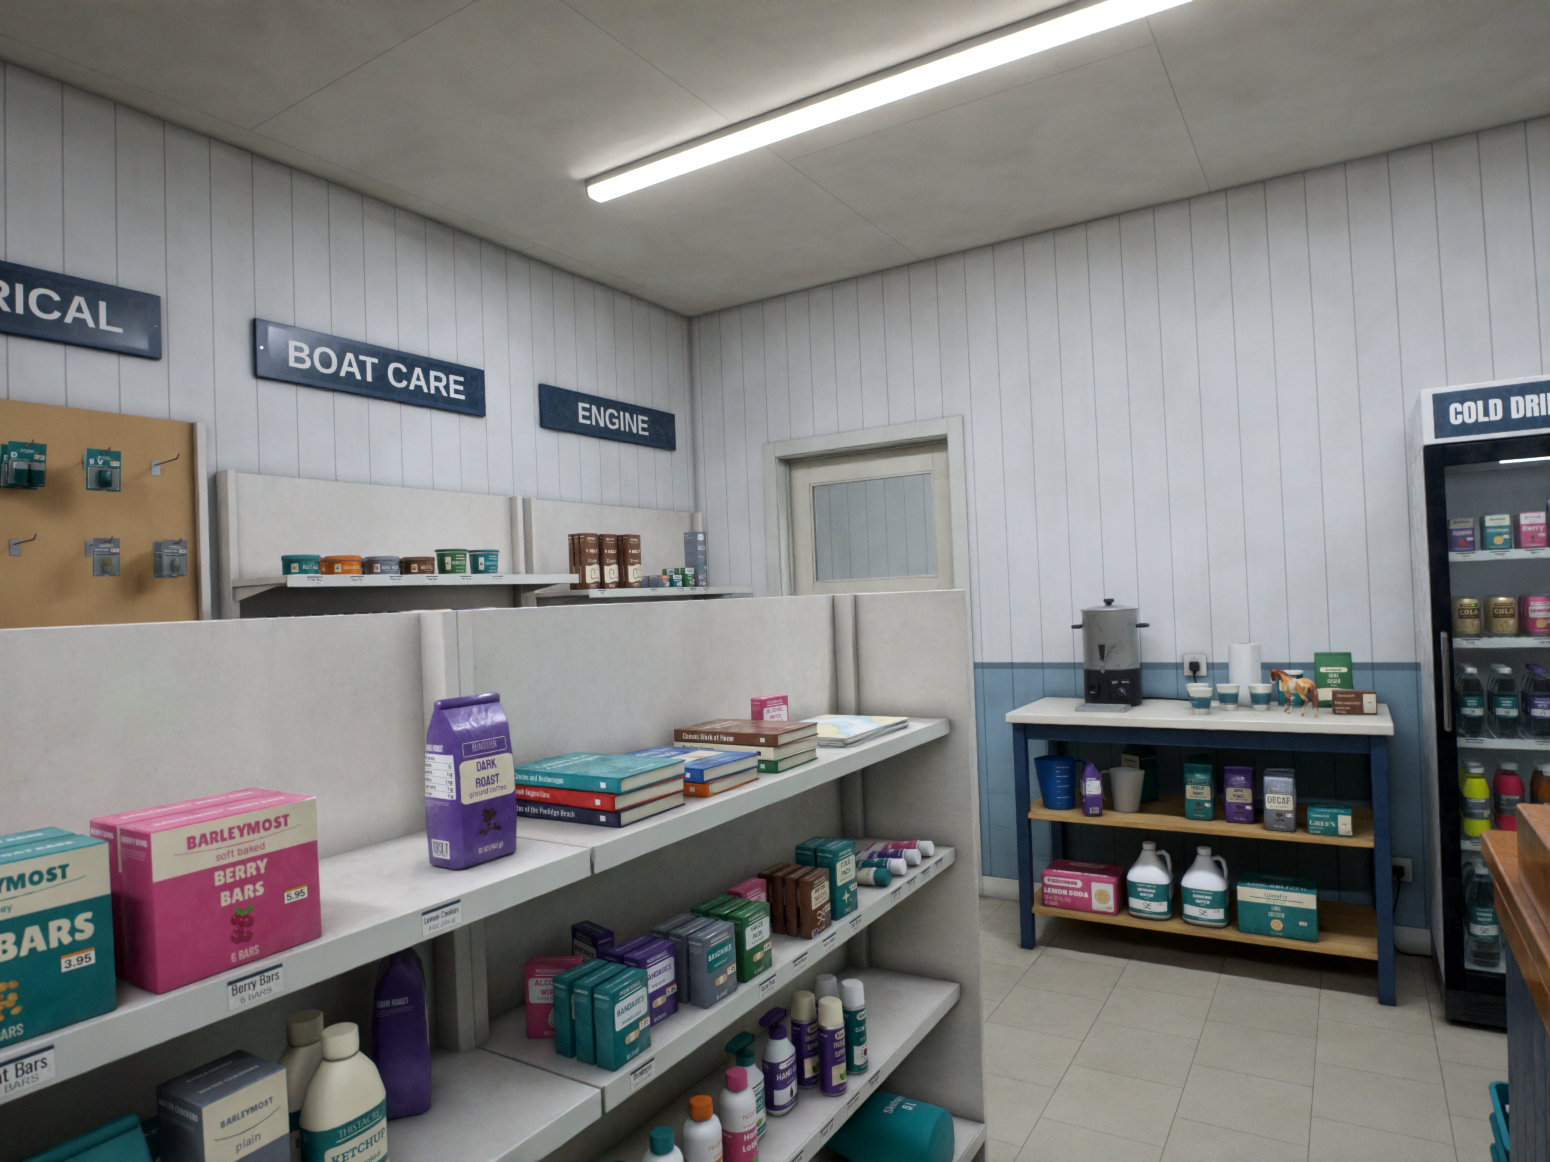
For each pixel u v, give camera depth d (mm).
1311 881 3146
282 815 827
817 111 2792
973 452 4138
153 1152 837
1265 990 3039
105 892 701
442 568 3177
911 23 2449
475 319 3738
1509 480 3040
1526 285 3081
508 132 2932
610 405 4381
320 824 1135
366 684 1198
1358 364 3350
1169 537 3706
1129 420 3782
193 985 748
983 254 4100
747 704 1948
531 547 3867
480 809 1079
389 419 3381
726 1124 1427
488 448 3771
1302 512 3454
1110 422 3822
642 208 3555
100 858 700
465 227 3655
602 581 3857
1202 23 2486
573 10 2335
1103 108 2929
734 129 2949
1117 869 3499
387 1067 1073
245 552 2890
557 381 4119
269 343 2984
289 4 2249
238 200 2932
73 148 2537
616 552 3914
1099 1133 2287
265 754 1081
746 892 1571
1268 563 3517
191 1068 994
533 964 1276
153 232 2711
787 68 2641
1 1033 642
